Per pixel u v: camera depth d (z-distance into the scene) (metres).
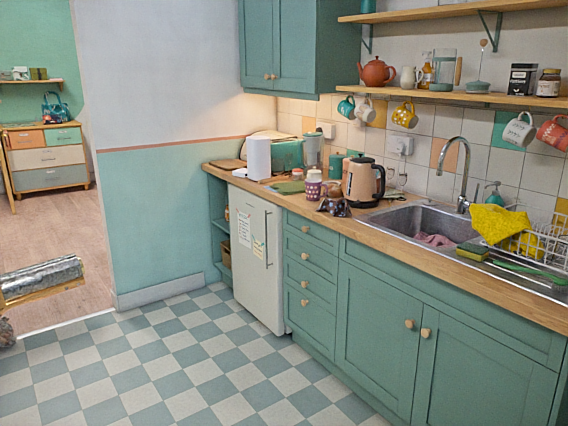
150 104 2.643
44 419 2.018
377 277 1.788
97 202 5.092
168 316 2.828
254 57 2.723
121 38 2.456
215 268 3.228
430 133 2.130
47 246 3.885
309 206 2.078
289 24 2.377
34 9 5.106
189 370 2.336
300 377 2.287
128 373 2.313
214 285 3.220
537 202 1.773
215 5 2.714
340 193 2.200
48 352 2.478
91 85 2.431
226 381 2.257
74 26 2.372
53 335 2.631
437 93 1.812
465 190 1.940
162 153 2.766
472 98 1.690
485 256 1.527
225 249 3.168
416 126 2.190
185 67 2.707
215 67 2.820
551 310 1.217
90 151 5.861
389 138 2.301
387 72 2.151
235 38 2.847
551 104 1.465
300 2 2.269
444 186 2.121
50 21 5.226
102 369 2.343
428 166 2.176
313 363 2.393
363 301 1.901
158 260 2.945
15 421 2.007
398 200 2.173
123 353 2.471
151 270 2.935
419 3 2.055
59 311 2.882
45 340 2.584
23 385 2.228
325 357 2.333
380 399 1.920
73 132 5.267
